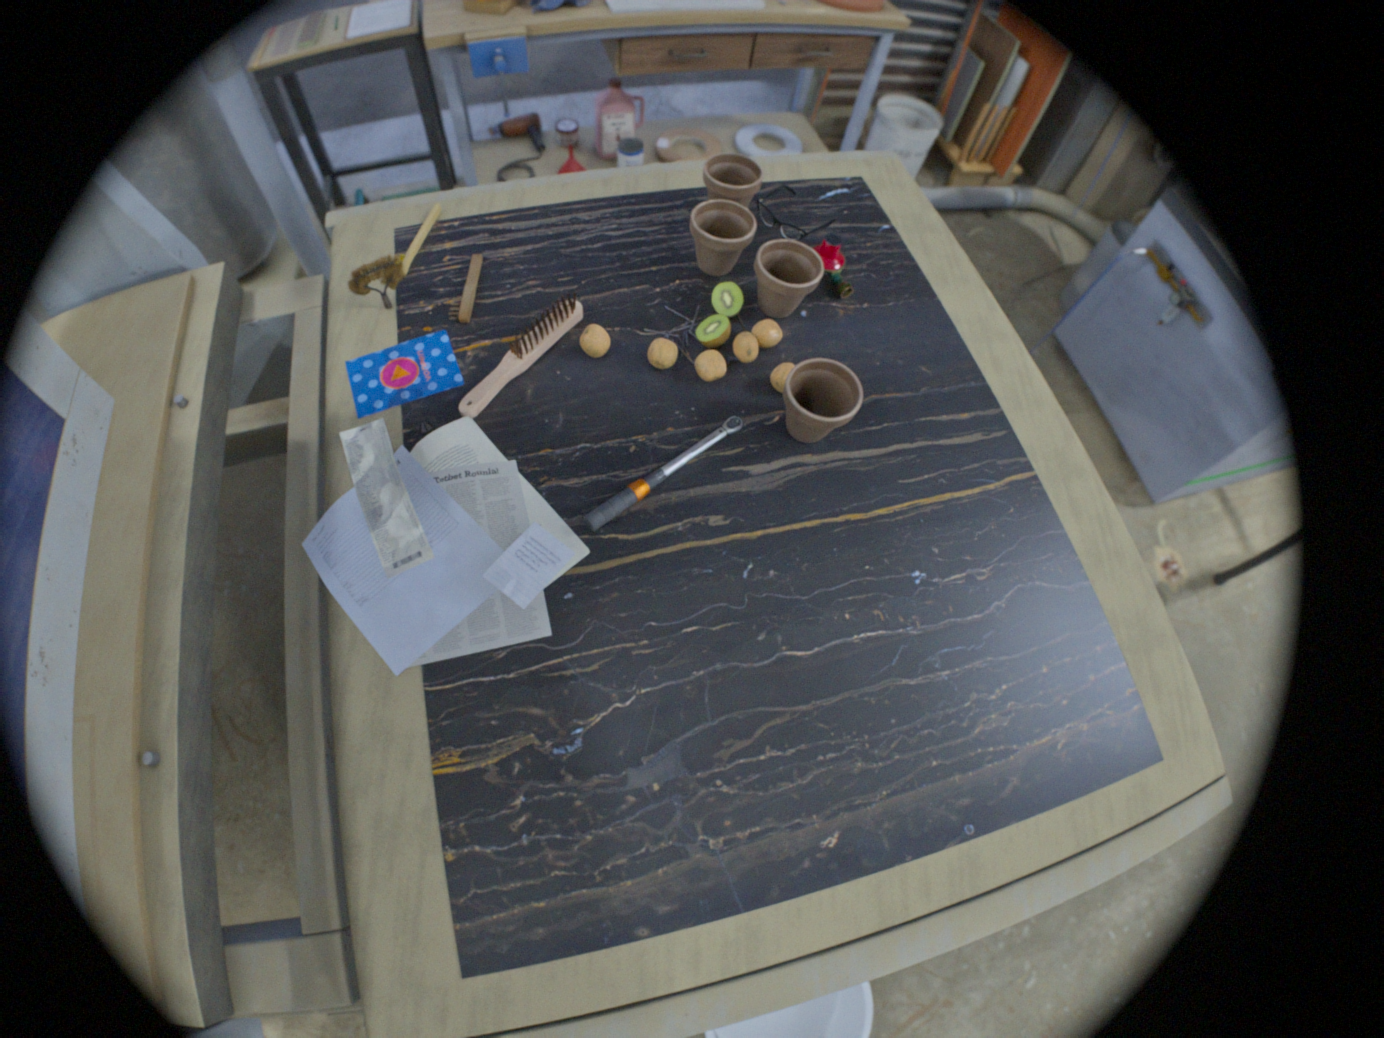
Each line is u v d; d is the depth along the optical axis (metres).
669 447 0.894
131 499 0.828
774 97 2.816
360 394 0.913
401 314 0.980
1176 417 1.717
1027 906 0.674
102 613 0.757
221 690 1.584
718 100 2.777
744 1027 1.315
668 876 0.667
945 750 0.732
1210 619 1.775
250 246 1.896
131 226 0.947
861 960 0.651
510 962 0.625
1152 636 0.802
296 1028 1.262
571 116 2.673
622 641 0.774
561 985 0.618
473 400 0.887
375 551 0.811
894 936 0.662
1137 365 1.824
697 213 0.975
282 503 1.819
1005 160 2.396
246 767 1.508
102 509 0.820
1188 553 1.871
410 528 0.823
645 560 0.820
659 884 0.664
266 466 1.869
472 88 2.769
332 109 2.697
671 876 0.668
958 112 2.398
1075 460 0.918
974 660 0.780
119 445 0.865
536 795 0.697
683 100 2.764
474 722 0.728
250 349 1.161
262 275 2.052
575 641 0.772
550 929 0.640
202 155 1.552
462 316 0.960
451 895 0.650
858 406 0.815
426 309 0.986
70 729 0.506
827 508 0.862
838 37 1.741
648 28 1.610
